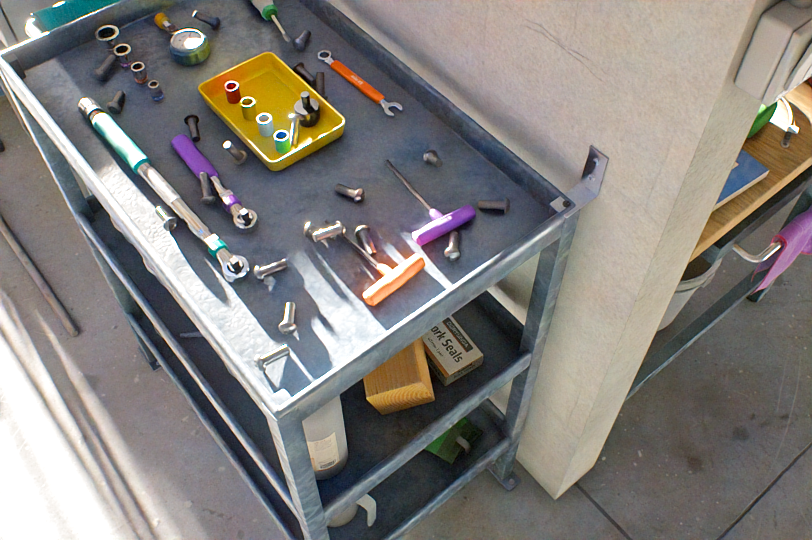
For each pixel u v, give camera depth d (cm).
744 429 180.8
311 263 102.7
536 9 95.9
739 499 171.3
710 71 80.4
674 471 174.9
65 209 217.1
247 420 126.9
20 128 235.0
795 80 78.1
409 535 166.4
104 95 120.8
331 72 124.2
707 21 77.6
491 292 144.0
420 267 100.9
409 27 120.0
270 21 131.4
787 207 219.2
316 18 131.9
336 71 123.8
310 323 97.5
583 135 101.1
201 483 172.6
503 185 110.8
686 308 199.7
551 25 95.3
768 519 168.8
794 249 134.7
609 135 97.2
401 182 111.0
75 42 126.5
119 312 197.9
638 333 124.0
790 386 187.2
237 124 117.0
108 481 172.7
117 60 122.5
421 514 148.1
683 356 191.7
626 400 184.8
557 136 105.4
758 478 174.1
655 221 98.8
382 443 124.8
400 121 118.0
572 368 134.8
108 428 179.9
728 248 127.7
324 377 88.8
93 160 113.0
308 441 109.6
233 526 167.2
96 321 196.3
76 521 167.6
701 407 183.9
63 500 170.2
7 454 176.1
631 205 100.8
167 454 176.4
